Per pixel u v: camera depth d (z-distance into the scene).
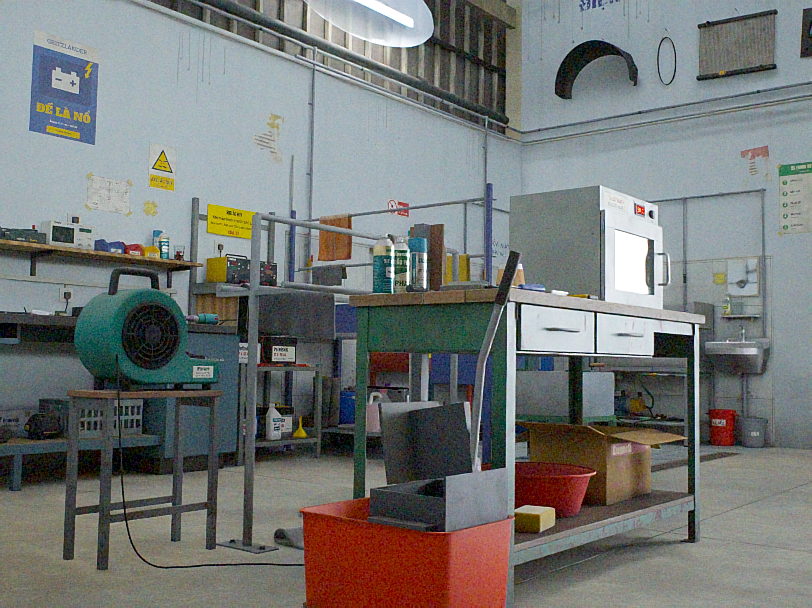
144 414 5.052
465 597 2.081
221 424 5.228
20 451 4.314
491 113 8.968
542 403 5.196
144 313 2.880
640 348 2.960
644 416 7.889
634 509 2.960
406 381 7.619
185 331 3.005
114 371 2.834
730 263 7.743
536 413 5.217
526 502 2.737
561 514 2.757
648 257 3.506
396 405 2.249
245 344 5.746
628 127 8.359
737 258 7.709
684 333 3.292
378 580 2.126
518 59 9.327
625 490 3.166
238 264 5.866
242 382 5.494
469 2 8.603
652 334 3.039
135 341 2.851
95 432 4.763
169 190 5.784
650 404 8.139
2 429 4.348
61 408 4.724
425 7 7.704
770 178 7.594
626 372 8.309
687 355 3.406
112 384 5.276
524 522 2.525
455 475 2.077
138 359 2.857
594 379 5.168
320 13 7.136
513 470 2.340
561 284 3.207
